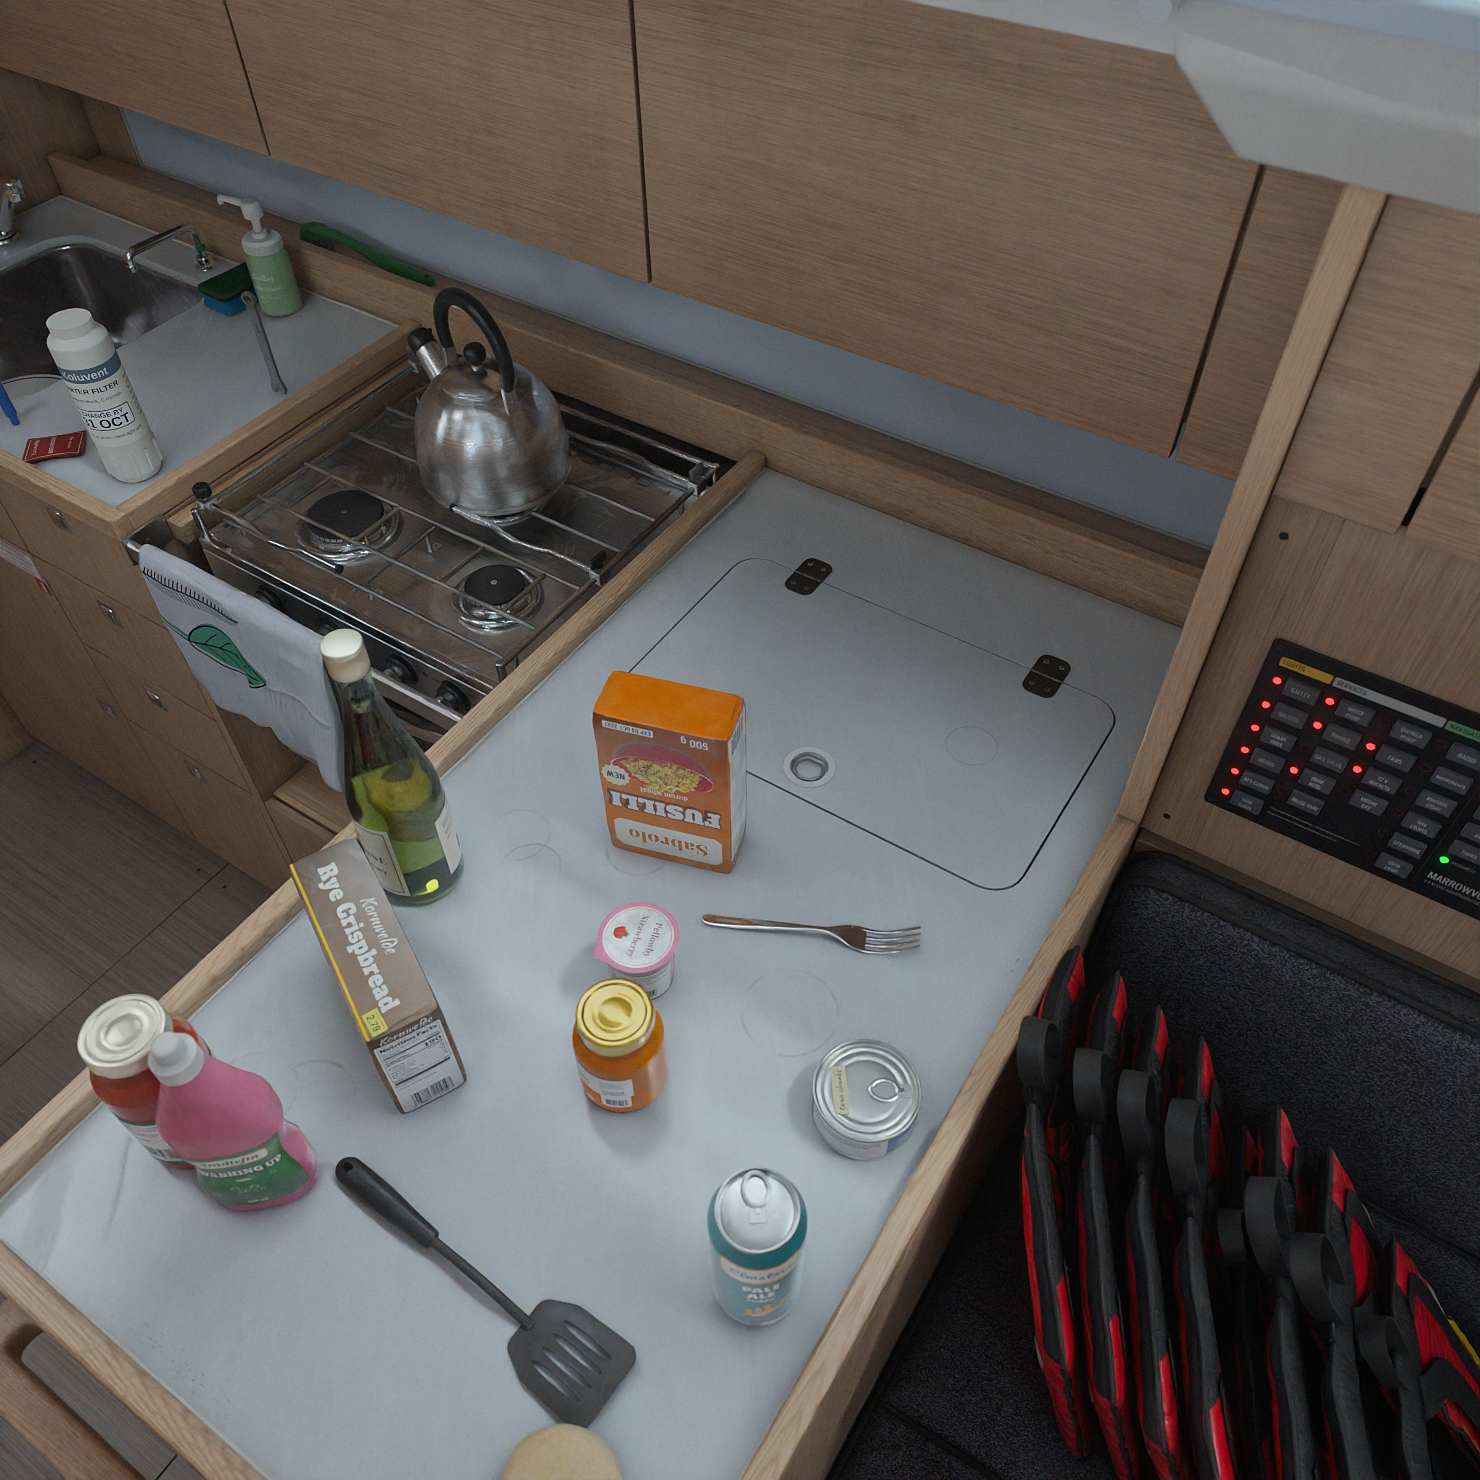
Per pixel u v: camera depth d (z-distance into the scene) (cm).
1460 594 85.2
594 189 131.1
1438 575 85.2
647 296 160.8
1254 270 98.7
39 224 198.1
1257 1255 86.1
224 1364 86.0
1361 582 88.8
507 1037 102.5
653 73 117.8
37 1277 88.1
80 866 224.4
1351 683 94.4
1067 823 117.0
